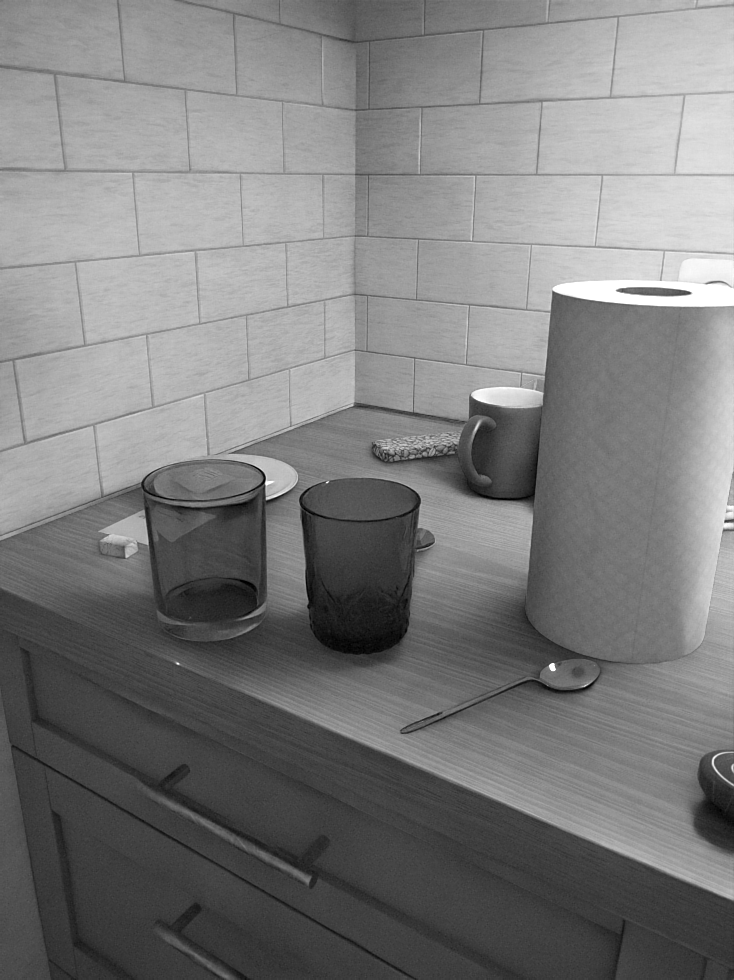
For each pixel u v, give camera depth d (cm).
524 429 78.3
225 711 52.1
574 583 53.6
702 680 52.0
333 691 50.7
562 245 93.2
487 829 42.7
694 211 84.6
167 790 59.8
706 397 47.7
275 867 52.7
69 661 66.5
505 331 99.9
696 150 82.9
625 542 51.0
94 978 81.1
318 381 107.2
